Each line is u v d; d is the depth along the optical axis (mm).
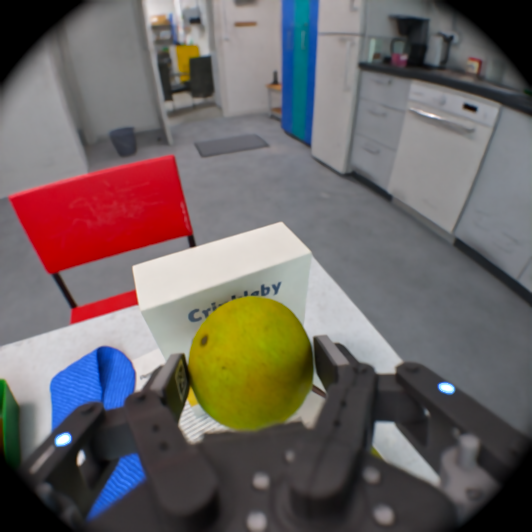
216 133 3608
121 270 1627
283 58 2936
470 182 1411
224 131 3663
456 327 1253
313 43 2383
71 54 2964
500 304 1340
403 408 97
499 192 1289
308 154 2926
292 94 3007
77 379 308
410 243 1740
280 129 3649
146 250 1764
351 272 1557
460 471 60
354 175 2444
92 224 701
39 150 2472
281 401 121
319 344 134
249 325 128
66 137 2514
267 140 3312
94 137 3588
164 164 703
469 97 1261
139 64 3370
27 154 2441
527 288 1270
